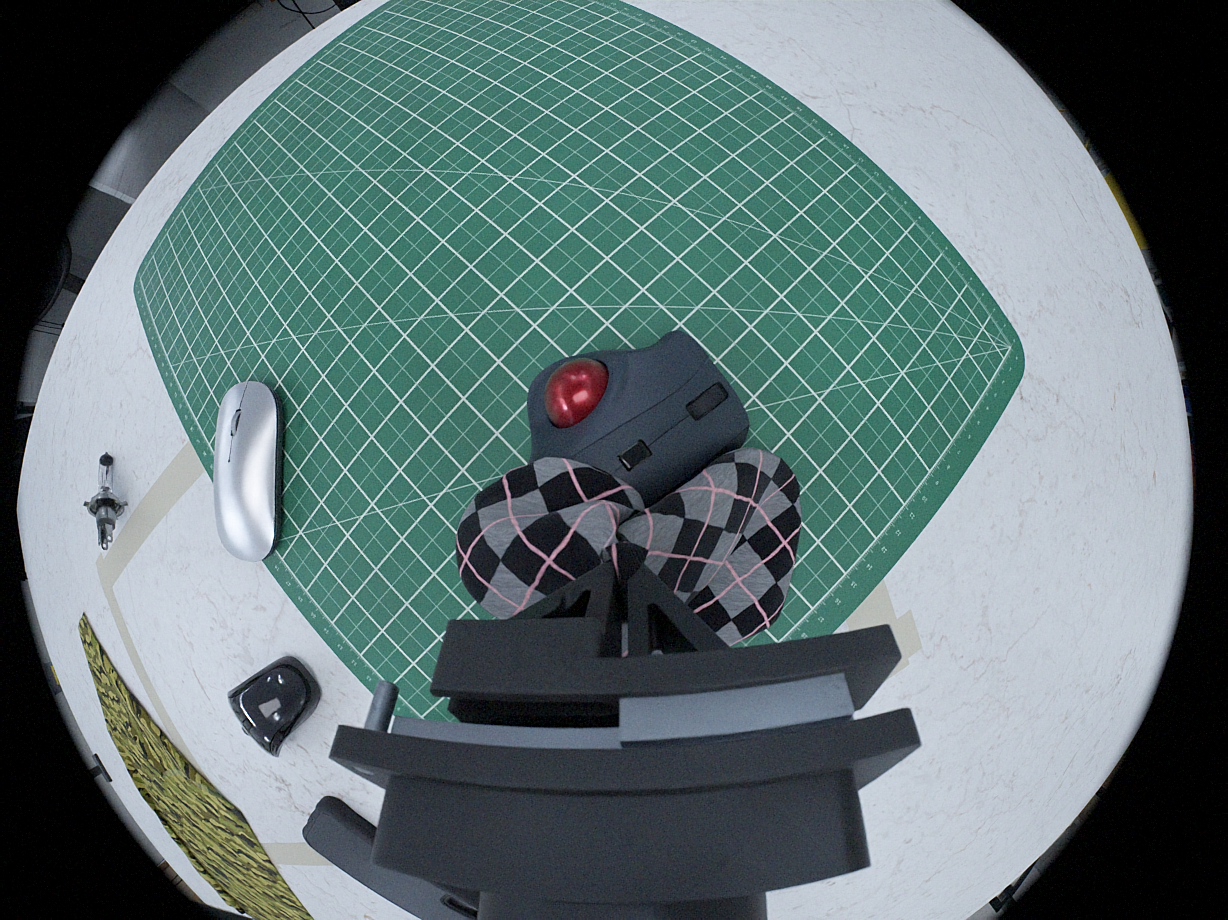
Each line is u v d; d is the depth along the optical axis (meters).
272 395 0.209
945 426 0.204
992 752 0.209
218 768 0.239
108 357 0.233
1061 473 0.201
